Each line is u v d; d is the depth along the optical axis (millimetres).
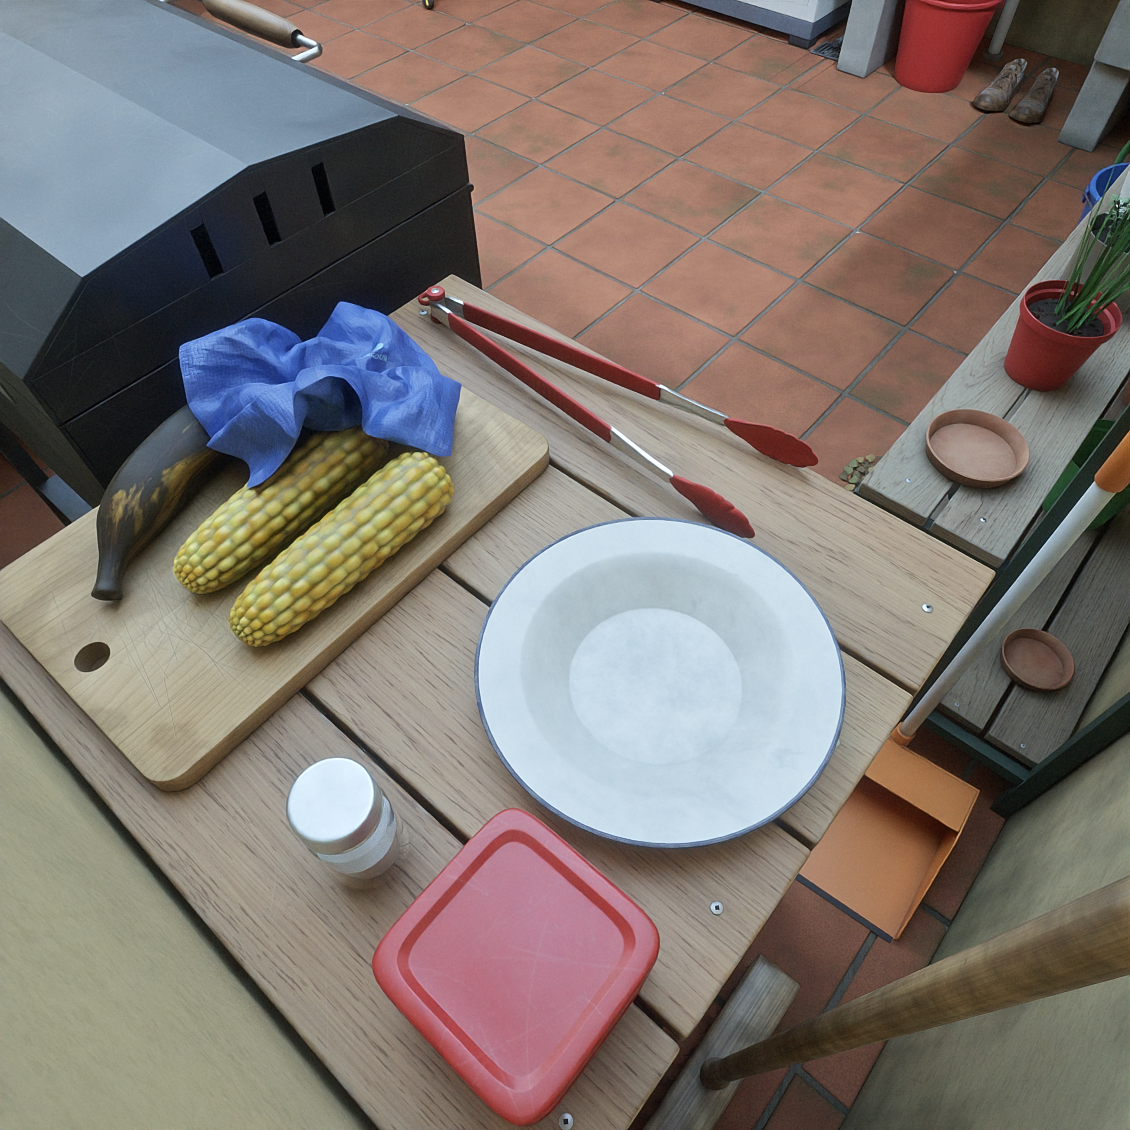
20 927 230
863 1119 954
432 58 2822
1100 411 1056
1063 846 919
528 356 682
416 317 714
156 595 523
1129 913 212
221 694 480
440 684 503
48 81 675
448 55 2831
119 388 600
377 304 756
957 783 1179
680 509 582
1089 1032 596
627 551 525
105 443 615
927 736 1324
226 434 521
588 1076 381
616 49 2841
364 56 2834
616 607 525
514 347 689
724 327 1939
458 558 559
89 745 482
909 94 2620
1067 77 2681
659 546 526
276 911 426
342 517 501
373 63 2801
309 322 705
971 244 2129
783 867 436
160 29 758
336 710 493
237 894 431
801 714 456
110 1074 202
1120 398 1582
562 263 2100
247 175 588
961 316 1953
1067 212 2212
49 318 541
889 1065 996
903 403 1781
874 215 2216
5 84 680
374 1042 390
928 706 1114
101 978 252
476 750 477
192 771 457
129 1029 237
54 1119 164
